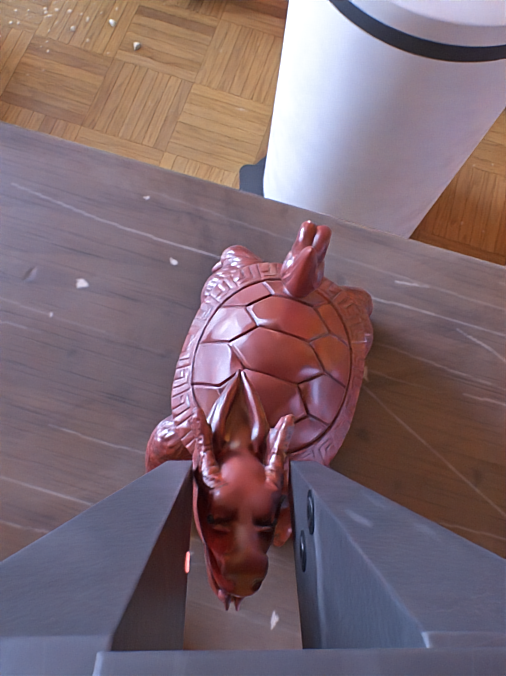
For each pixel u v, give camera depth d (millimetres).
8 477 195
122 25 1186
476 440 209
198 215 228
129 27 1186
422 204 815
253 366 161
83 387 206
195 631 185
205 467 130
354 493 99
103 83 1142
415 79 550
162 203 229
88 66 1152
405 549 66
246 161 1111
